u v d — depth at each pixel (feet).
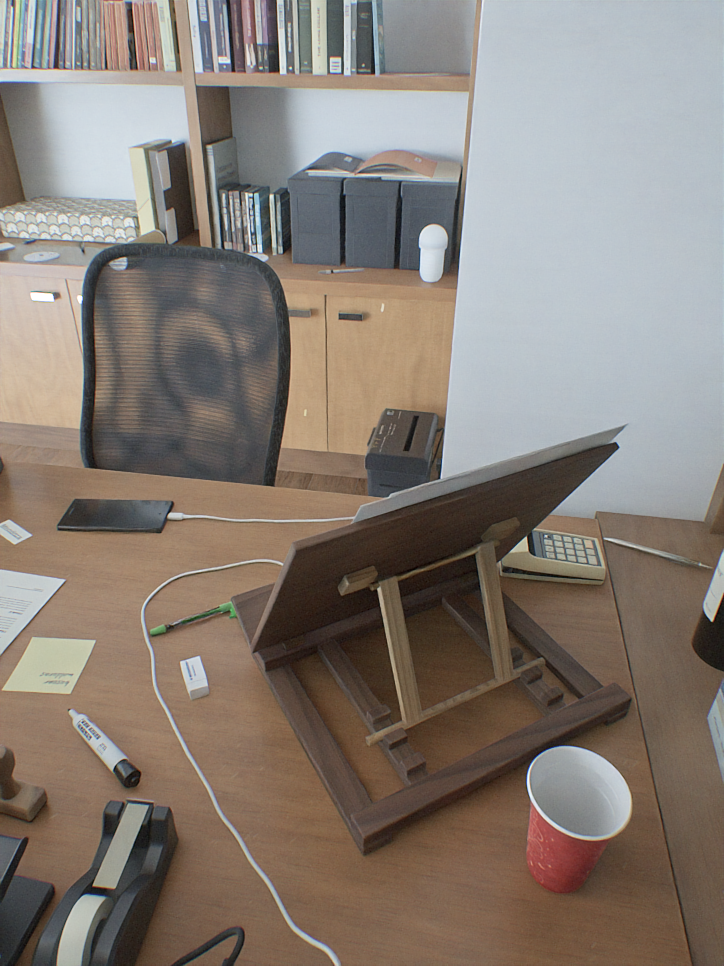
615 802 1.827
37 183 8.687
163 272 4.441
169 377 4.667
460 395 3.340
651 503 3.481
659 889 1.929
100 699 2.462
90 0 6.672
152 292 4.498
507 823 2.087
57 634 2.727
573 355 3.145
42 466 3.789
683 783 2.243
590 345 3.108
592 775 1.892
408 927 1.840
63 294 7.450
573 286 2.985
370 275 7.032
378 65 6.537
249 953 1.784
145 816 1.924
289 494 3.581
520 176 2.792
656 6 2.435
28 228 8.062
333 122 7.771
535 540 3.092
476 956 1.783
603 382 3.189
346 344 7.224
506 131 2.715
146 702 2.453
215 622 2.792
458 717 2.412
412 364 7.222
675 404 3.189
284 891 1.914
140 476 3.713
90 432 4.696
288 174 8.142
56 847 2.012
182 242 8.085
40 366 7.981
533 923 1.851
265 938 1.814
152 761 2.254
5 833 2.045
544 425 3.351
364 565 2.106
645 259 2.880
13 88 8.135
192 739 2.326
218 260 4.275
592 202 2.799
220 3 6.479
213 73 6.791
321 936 1.819
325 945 1.652
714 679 2.611
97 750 2.237
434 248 6.633
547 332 3.109
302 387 7.574
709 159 2.654
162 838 1.919
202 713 2.416
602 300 2.996
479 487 1.962
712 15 2.423
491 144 2.748
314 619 2.434
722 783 2.244
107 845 1.920
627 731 2.370
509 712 2.433
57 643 2.671
